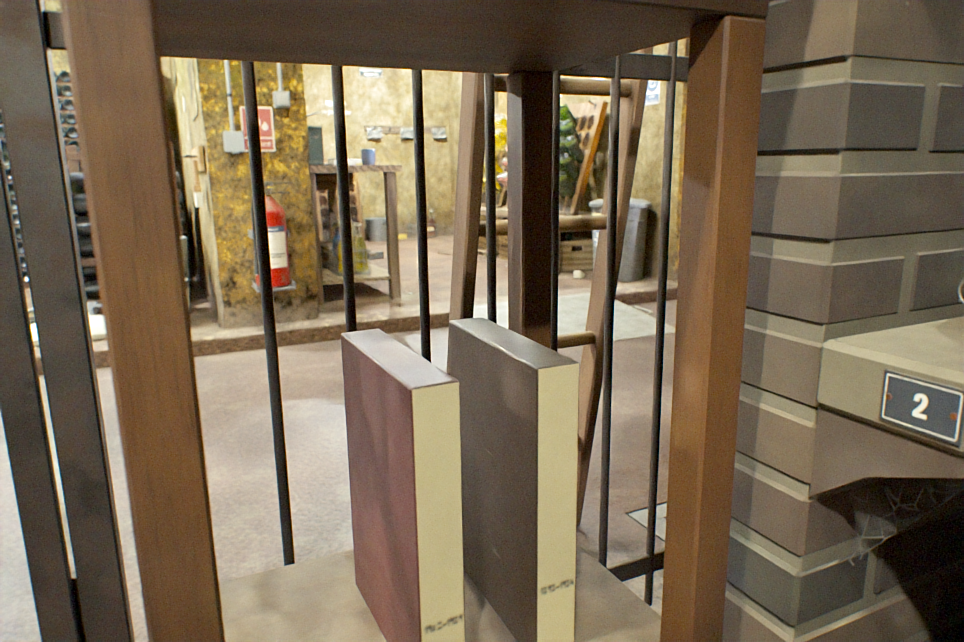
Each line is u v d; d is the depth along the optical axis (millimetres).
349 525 1698
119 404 401
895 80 560
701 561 645
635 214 4563
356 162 4476
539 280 899
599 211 4630
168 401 411
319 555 1568
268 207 3264
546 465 632
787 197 594
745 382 663
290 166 3437
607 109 5126
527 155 856
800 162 584
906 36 553
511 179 887
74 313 801
